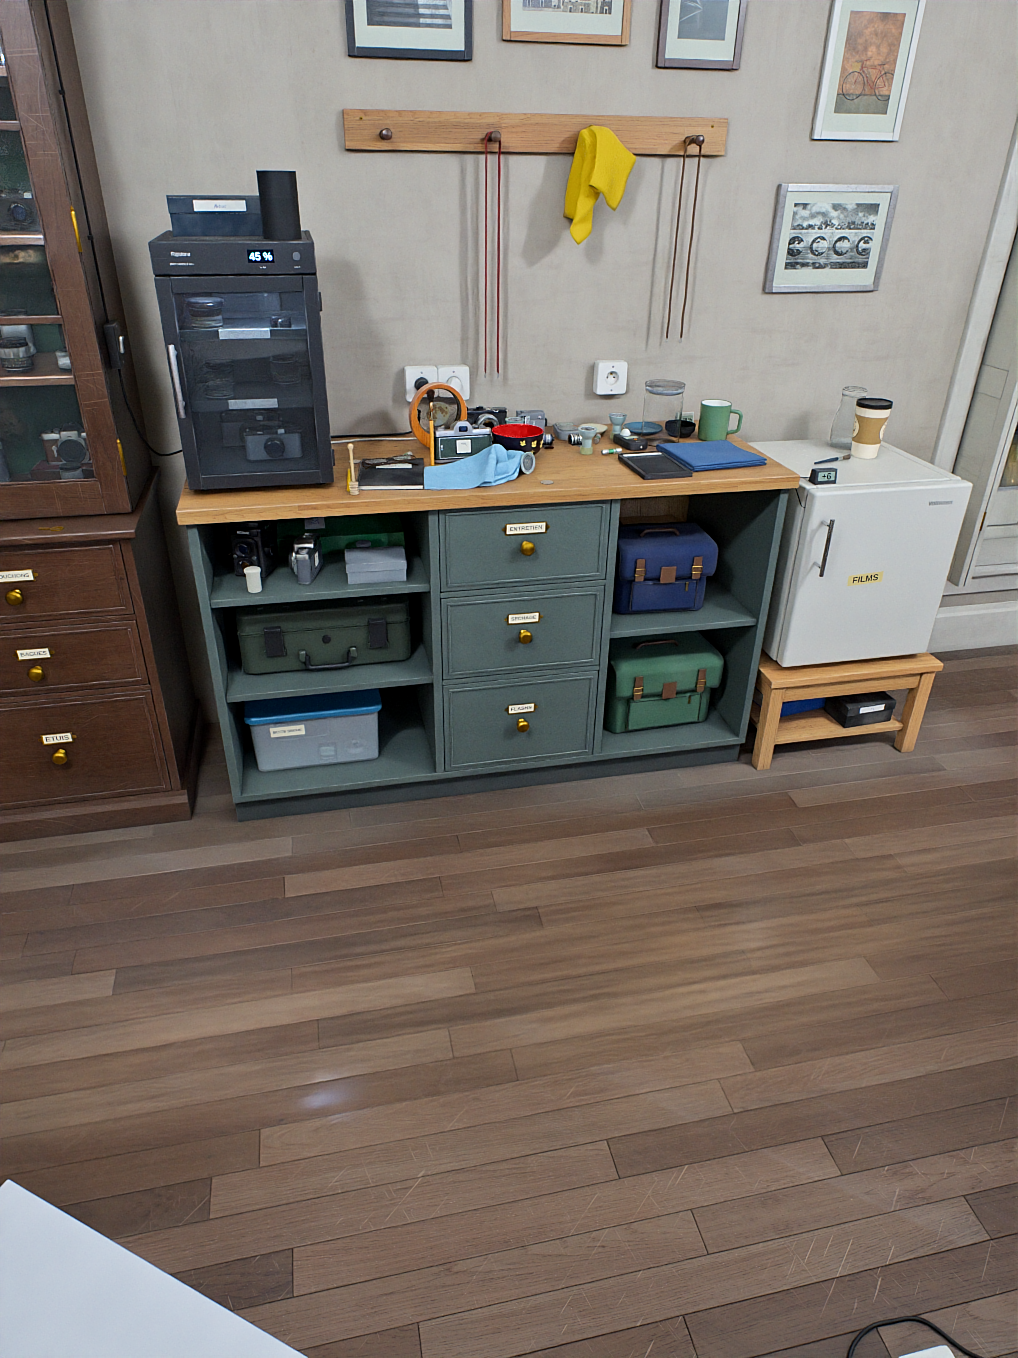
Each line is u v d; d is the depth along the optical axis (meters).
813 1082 1.694
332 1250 1.423
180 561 2.482
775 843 2.291
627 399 2.528
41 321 1.799
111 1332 0.566
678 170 2.266
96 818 2.280
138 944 1.971
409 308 2.289
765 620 2.350
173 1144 1.573
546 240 2.280
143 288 2.142
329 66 2.008
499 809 2.397
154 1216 1.466
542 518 2.076
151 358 2.219
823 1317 1.349
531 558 2.119
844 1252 1.430
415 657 2.316
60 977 1.890
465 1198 1.497
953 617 3.146
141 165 2.023
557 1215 1.474
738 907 2.091
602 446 2.339
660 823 2.355
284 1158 1.553
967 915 2.078
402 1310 1.350
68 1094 1.654
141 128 1.990
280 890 2.122
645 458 2.214
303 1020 1.802
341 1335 1.320
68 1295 0.584
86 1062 1.713
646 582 2.310
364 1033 1.777
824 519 2.224
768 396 2.613
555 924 2.038
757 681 2.526
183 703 2.467
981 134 2.380
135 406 2.185
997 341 2.641
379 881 2.152
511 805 2.413
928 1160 1.564
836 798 2.457
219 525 2.379
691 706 2.538
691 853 2.254
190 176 2.053
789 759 2.616
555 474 2.123
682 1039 1.774
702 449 2.280
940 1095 1.674
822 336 2.559
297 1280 1.384
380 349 2.323
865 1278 1.397
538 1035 1.778
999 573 3.071
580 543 2.127
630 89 2.155
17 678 2.068
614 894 2.125
